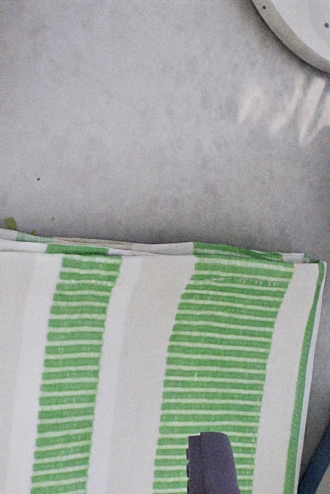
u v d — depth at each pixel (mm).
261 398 233
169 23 208
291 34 228
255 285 217
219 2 218
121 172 203
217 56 221
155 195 213
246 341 227
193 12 212
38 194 187
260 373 232
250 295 219
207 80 220
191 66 215
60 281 179
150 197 211
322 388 281
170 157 215
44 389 187
